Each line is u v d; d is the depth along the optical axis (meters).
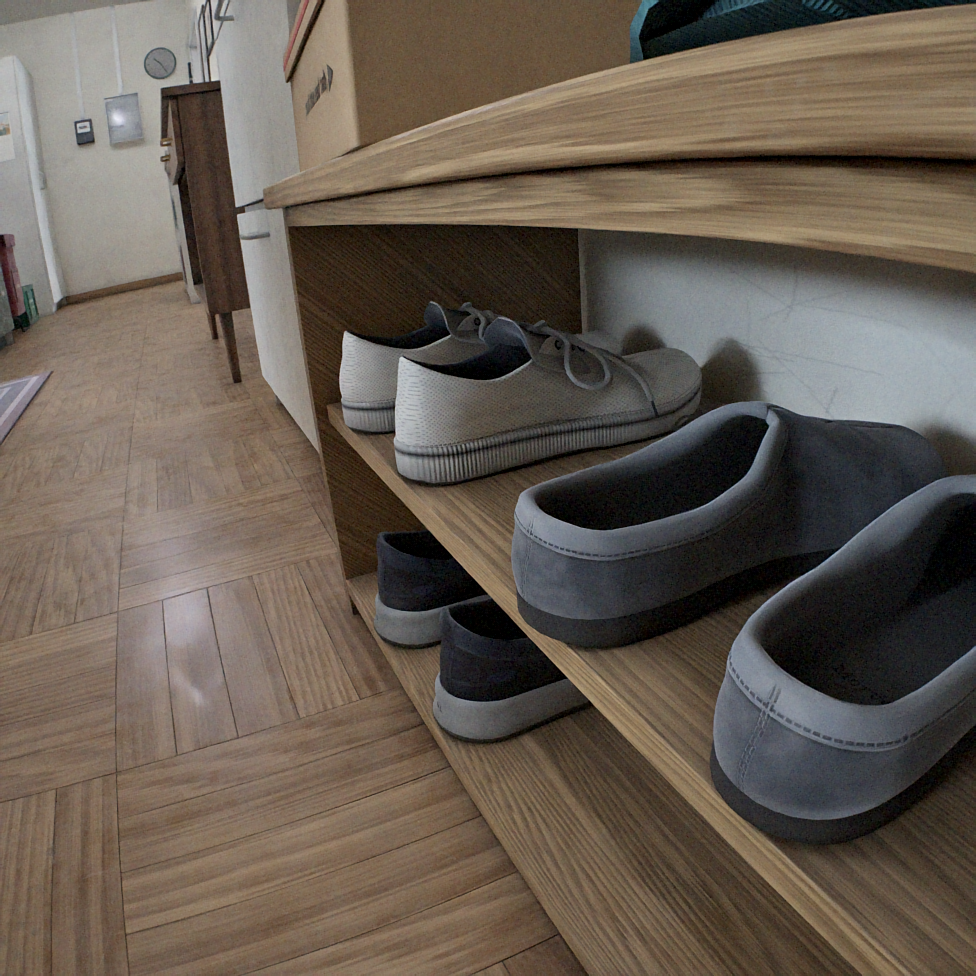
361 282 0.644
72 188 4.963
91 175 4.996
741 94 0.108
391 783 0.538
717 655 0.283
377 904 0.431
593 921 0.362
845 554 0.240
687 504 0.371
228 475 1.196
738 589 0.316
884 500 0.319
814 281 0.481
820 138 0.097
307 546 0.928
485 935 0.405
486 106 0.192
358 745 0.580
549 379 0.476
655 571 0.284
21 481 1.273
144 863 0.460
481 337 0.574
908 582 0.268
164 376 2.019
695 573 0.295
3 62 3.778
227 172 1.591
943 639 0.252
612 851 0.408
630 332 0.715
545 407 0.480
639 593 0.286
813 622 0.243
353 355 0.551
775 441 0.304
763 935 0.336
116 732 0.599
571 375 0.474
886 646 0.252
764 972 0.315
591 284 0.756
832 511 0.315
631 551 0.277
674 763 0.237
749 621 0.214
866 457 0.320
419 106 0.298
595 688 0.282
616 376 0.500
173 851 0.472
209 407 1.626
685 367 0.538
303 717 0.617
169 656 0.712
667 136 0.128
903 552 0.253
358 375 0.554
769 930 0.339
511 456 0.476
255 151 1.017
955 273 0.372
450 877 0.450
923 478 0.329
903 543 0.248
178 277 5.627
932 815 0.189
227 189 1.606
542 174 0.201
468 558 0.389
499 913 0.420
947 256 0.096
